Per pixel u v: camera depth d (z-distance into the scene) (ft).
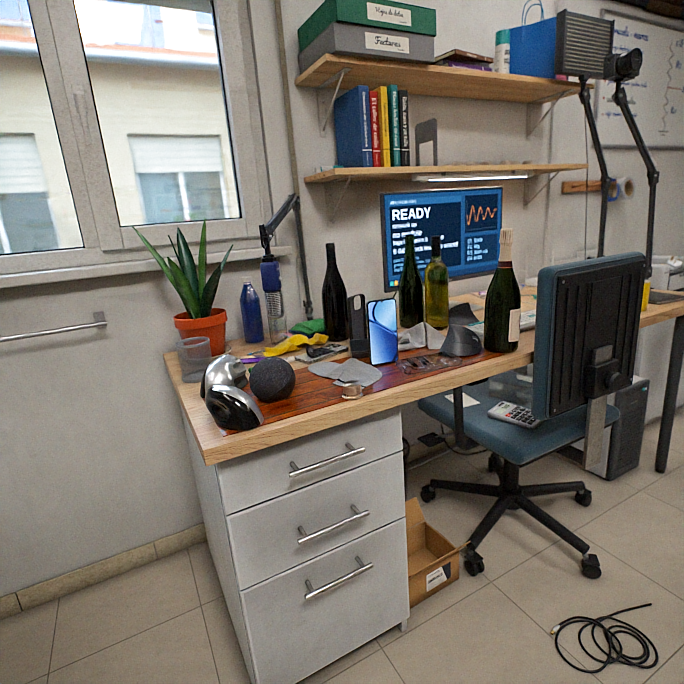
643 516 4.964
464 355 3.545
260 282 4.810
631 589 4.051
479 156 5.895
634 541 4.615
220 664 3.660
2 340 3.613
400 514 3.409
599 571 4.152
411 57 4.158
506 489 4.917
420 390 3.091
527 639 3.667
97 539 4.555
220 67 4.282
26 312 3.844
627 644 3.552
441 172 4.783
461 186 5.857
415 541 4.655
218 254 4.344
